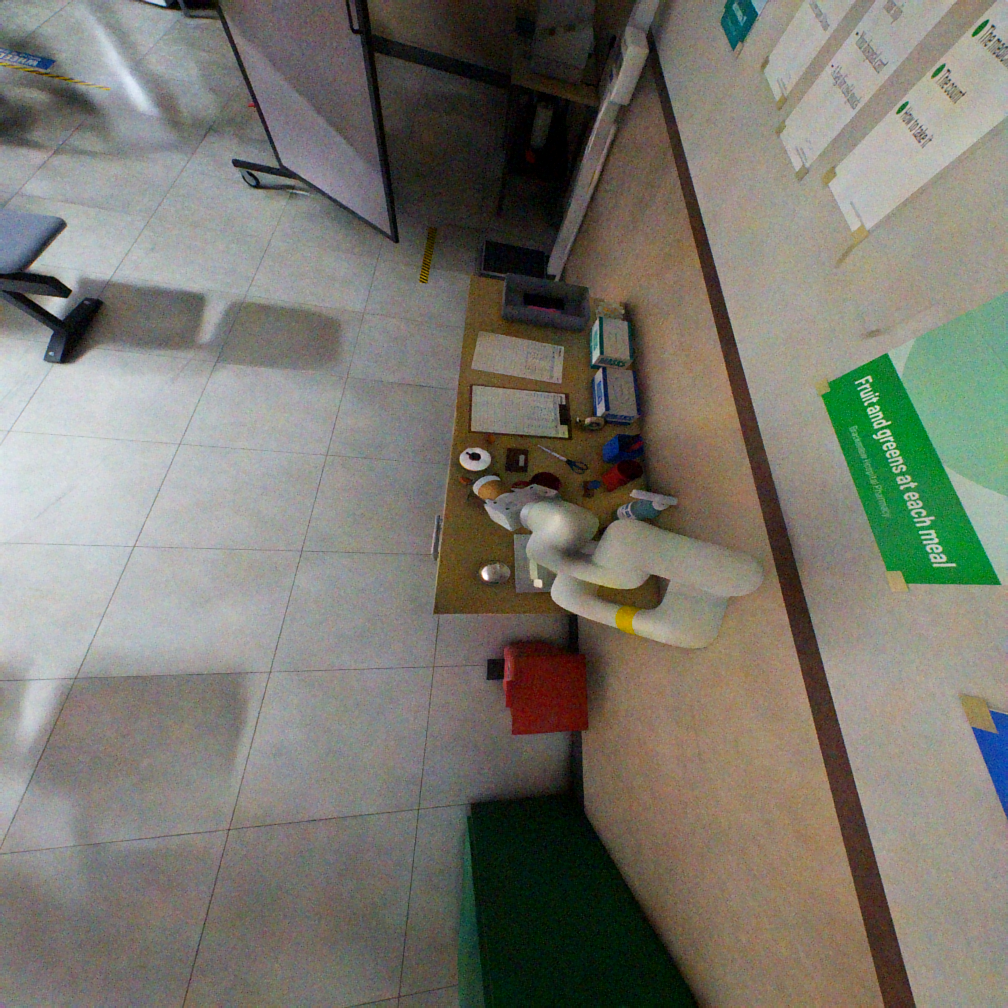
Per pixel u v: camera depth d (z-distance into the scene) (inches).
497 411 40.81
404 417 70.05
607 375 42.43
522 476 38.58
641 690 38.57
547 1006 26.48
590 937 31.61
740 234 30.93
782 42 28.46
